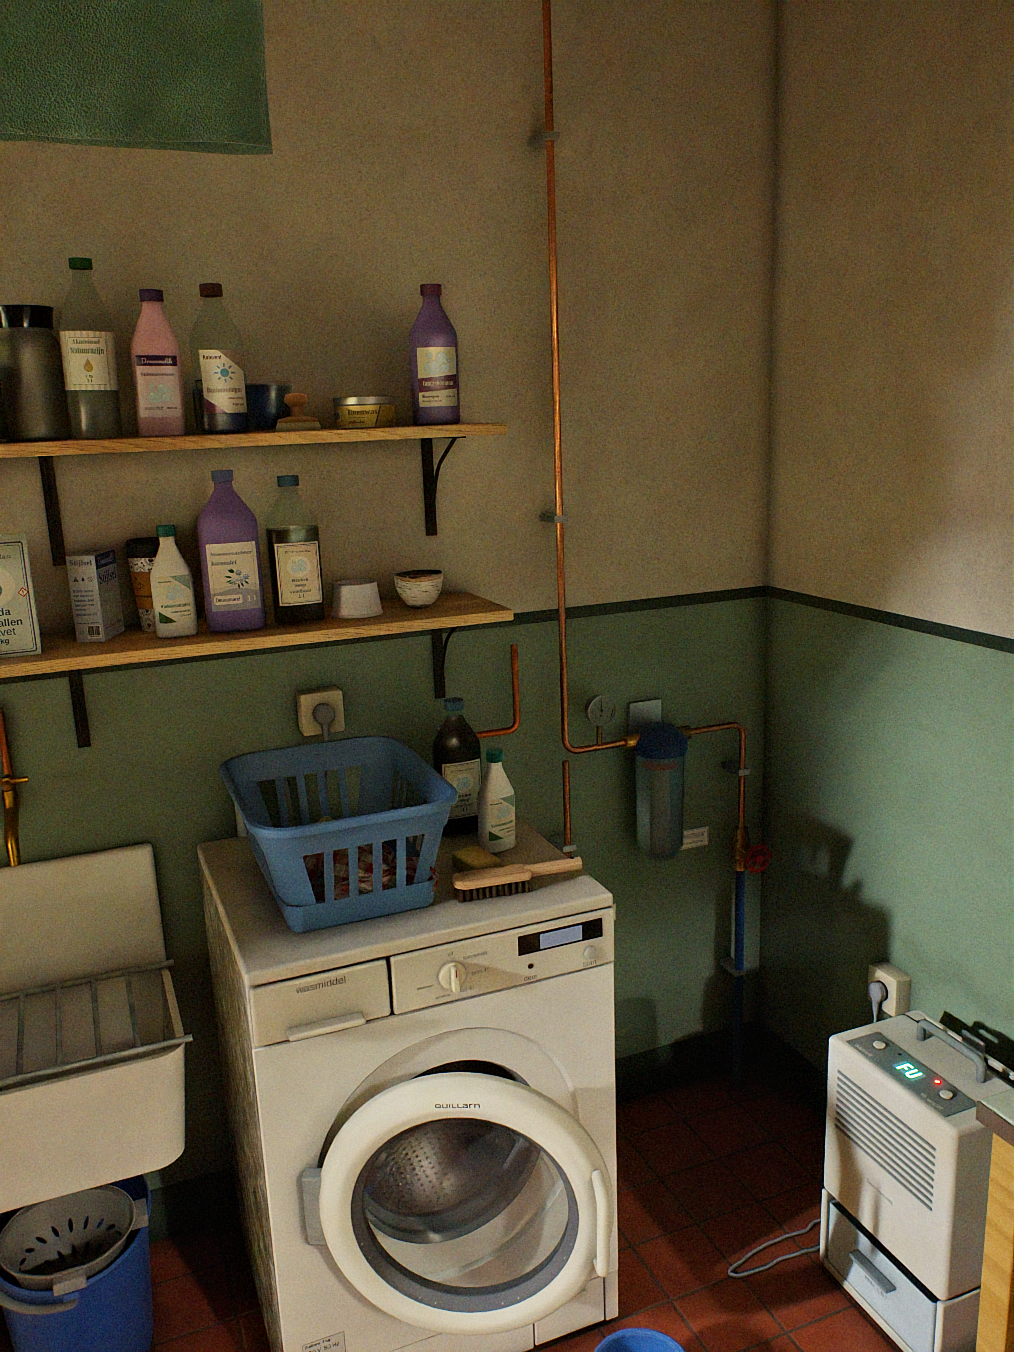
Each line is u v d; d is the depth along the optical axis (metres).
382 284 2.016
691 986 2.639
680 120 2.171
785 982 2.610
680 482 2.341
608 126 2.118
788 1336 1.955
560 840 2.371
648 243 2.200
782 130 2.236
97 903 2.031
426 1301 1.686
